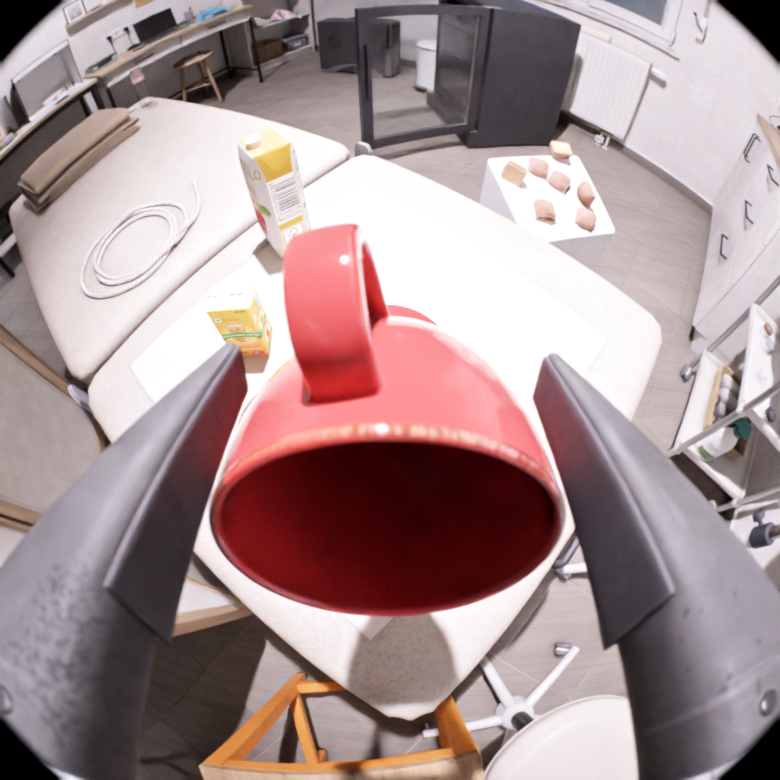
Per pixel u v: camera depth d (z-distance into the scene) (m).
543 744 0.421
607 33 1.297
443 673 0.355
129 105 1.955
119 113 0.769
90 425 0.963
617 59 1.340
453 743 0.381
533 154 1.833
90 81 1.218
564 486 0.083
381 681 0.351
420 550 0.154
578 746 0.408
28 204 0.760
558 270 0.574
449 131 1.670
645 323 0.537
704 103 1.226
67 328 0.542
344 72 2.341
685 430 1.023
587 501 0.071
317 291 0.071
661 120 1.547
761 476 0.932
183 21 1.633
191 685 0.860
